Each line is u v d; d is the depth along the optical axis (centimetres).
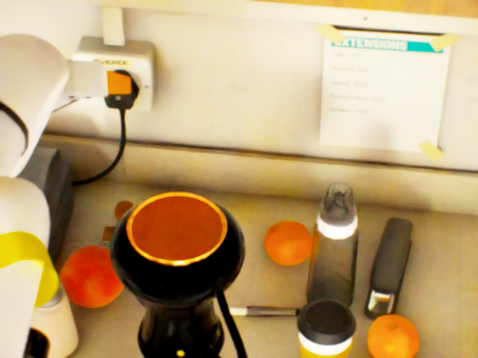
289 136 161.1
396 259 151.1
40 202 91.4
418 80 150.6
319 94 155.4
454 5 108.8
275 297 154.2
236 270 124.4
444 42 146.0
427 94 152.0
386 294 149.0
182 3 145.6
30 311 89.5
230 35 150.5
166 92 158.4
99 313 152.1
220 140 163.2
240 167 163.9
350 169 161.6
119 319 151.5
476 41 146.4
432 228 162.9
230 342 149.0
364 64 149.9
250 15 145.6
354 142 159.2
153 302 123.4
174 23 150.3
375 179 162.3
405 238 154.7
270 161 162.4
